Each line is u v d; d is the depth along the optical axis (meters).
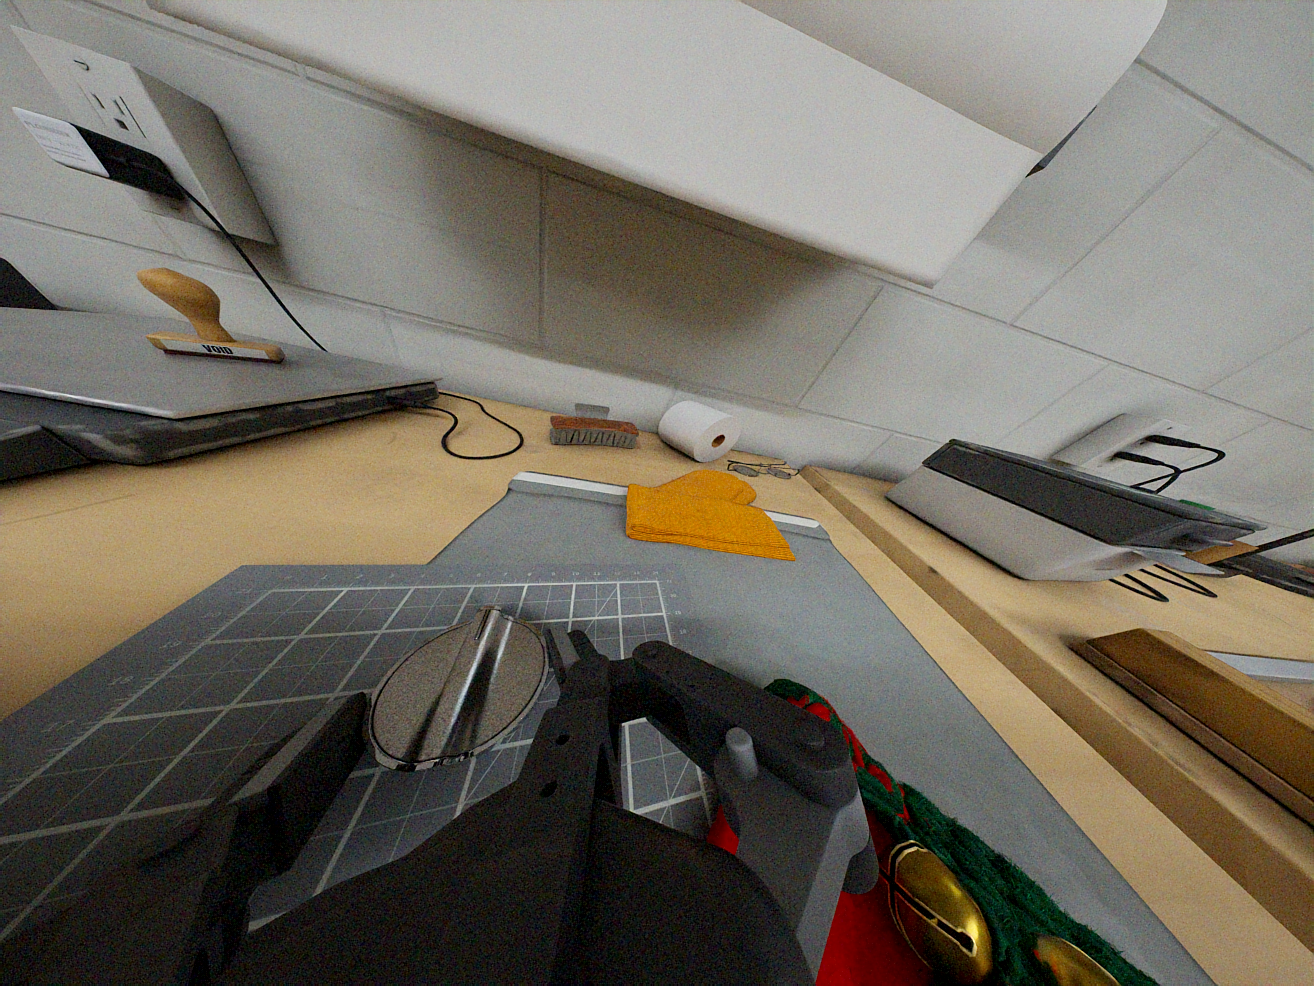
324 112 0.242
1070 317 0.353
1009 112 0.154
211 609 0.106
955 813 0.105
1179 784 0.143
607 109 0.155
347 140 0.253
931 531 0.361
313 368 0.267
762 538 0.237
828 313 0.350
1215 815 0.133
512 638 0.111
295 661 0.098
